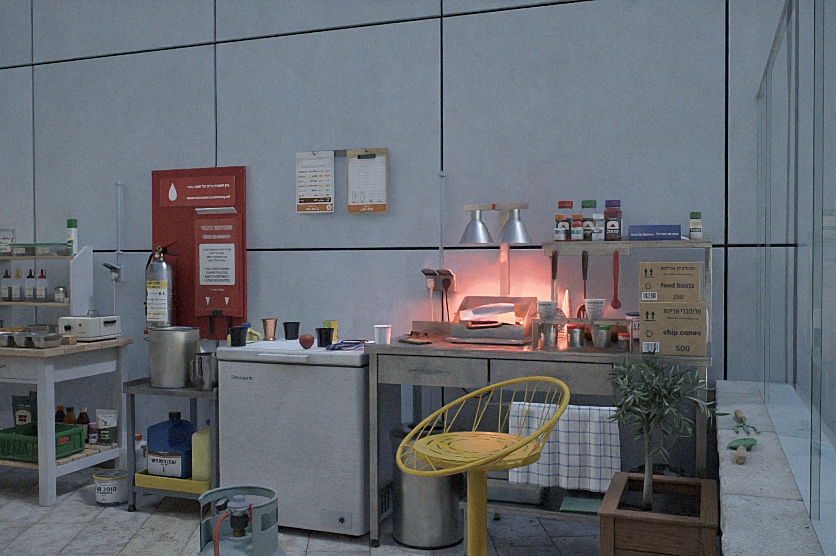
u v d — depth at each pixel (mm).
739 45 3429
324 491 3476
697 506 2678
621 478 2843
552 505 3205
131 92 4559
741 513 1661
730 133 3451
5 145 4903
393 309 4025
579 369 3063
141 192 4551
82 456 4214
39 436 3962
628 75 3595
